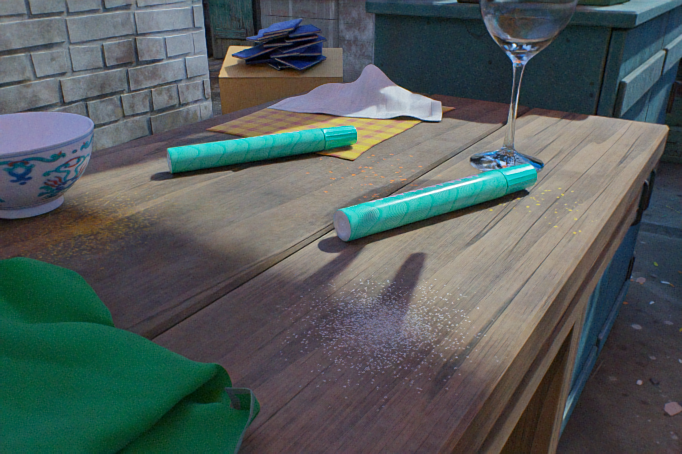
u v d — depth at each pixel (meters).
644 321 1.645
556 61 0.802
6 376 0.251
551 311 0.348
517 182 0.475
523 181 0.478
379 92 0.751
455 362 0.287
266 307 0.332
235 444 0.221
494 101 0.873
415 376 0.277
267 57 2.395
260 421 0.251
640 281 1.842
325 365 0.285
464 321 0.319
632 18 0.719
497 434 0.358
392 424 0.249
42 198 0.434
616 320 1.650
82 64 1.805
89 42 1.808
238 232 0.423
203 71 2.210
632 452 1.211
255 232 0.423
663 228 2.204
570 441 1.239
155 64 2.024
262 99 2.368
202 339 0.305
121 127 1.975
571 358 0.759
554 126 0.683
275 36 2.311
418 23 0.899
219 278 0.362
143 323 0.318
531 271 0.369
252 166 0.556
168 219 0.444
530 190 0.497
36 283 0.304
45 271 0.312
